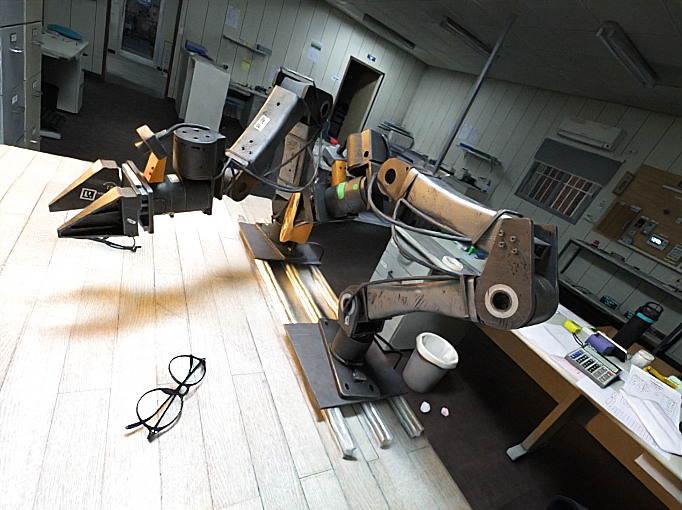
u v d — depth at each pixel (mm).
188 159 500
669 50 2950
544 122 5784
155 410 441
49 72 3488
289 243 916
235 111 6894
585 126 5073
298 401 539
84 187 483
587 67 4098
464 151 7087
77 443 377
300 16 6497
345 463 479
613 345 1582
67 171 886
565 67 4421
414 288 483
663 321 4309
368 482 468
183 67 5318
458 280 430
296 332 641
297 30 6601
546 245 390
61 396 412
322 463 466
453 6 4059
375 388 578
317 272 895
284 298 731
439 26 5011
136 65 8512
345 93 11256
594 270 4977
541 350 1366
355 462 486
